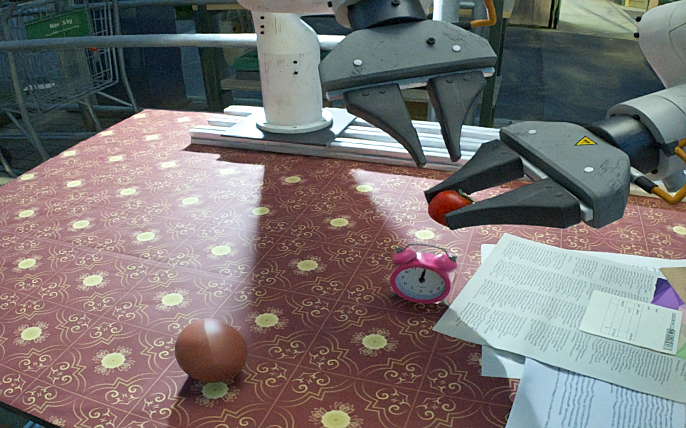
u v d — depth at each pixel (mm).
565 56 4278
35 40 1318
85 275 593
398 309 536
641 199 728
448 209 365
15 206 745
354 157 850
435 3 989
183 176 817
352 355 480
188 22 6136
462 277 581
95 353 481
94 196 766
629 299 533
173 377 456
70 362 469
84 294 561
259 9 474
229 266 607
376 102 382
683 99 350
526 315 517
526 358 463
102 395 434
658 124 342
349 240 651
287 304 547
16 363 463
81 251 637
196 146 923
